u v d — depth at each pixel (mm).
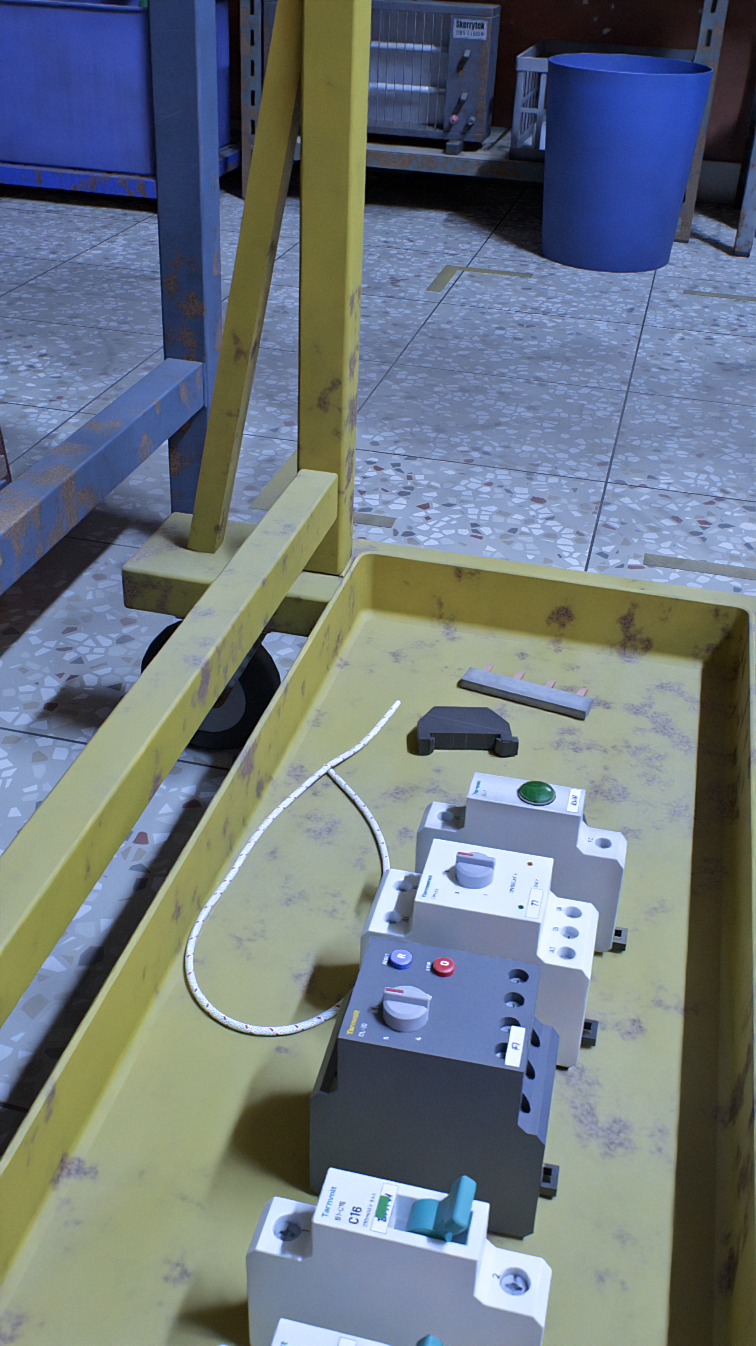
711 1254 412
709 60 2145
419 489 1311
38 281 1907
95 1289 393
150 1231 410
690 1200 429
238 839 574
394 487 1312
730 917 547
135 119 2250
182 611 805
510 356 1697
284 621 790
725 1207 426
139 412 965
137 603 810
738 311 1932
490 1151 394
